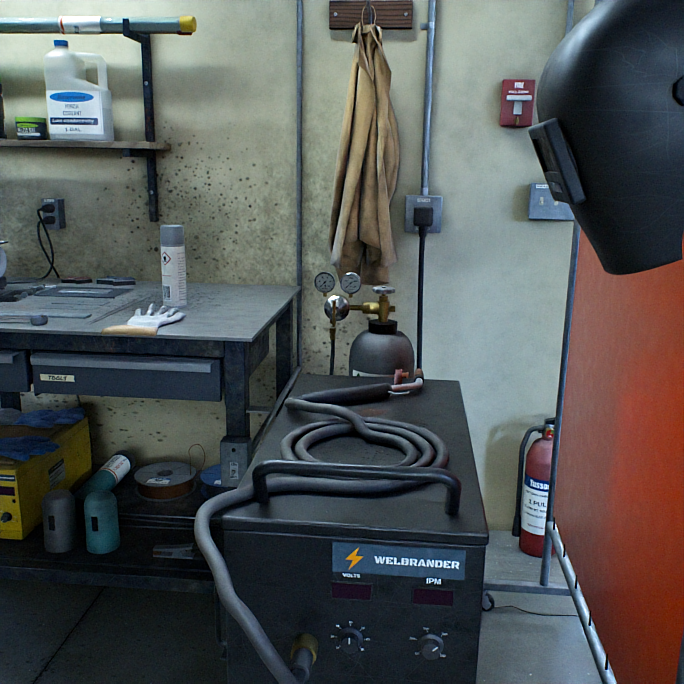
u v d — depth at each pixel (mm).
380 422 1465
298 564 1111
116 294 2215
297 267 2470
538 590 2148
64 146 2231
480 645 2029
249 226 2478
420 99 2324
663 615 1167
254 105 2378
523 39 2251
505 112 2276
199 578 1938
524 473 2603
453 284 2460
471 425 2578
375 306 1906
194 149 2432
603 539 1533
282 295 2273
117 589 2263
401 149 2368
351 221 2245
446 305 2480
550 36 2242
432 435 1387
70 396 2701
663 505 1187
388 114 2305
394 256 2346
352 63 2218
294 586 1121
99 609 2161
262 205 2456
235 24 2322
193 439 2696
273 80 2353
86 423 2461
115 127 2439
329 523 1087
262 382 2614
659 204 824
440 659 1128
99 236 2538
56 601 2196
